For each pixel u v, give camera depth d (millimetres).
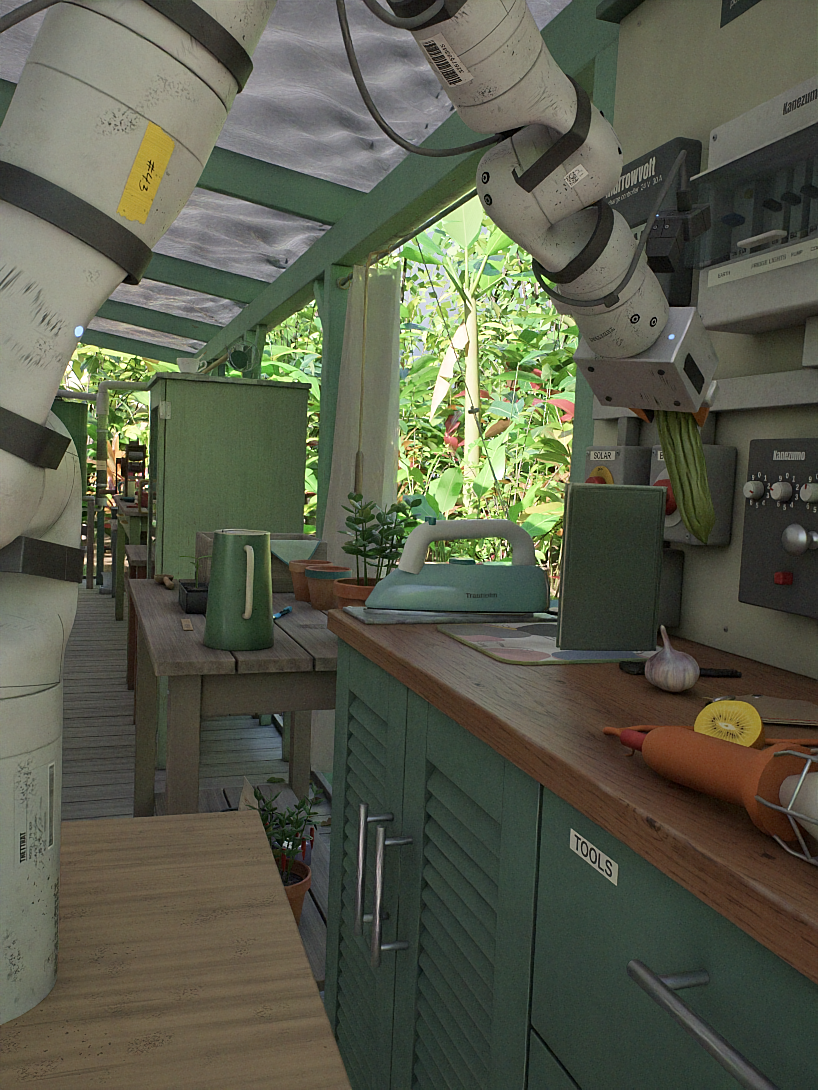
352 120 2706
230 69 452
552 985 769
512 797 845
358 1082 1304
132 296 6006
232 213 3778
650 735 698
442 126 2296
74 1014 497
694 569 1288
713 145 1130
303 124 2787
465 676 1008
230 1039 481
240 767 3423
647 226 722
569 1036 742
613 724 839
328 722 3060
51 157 426
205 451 3305
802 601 1007
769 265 1033
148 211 451
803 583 1006
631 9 1460
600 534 1158
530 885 809
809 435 1088
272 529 3409
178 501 3290
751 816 582
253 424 3351
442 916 1015
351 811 1370
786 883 522
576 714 869
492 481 6238
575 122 626
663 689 979
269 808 1832
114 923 594
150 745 2452
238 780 3284
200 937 581
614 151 656
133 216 446
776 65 1153
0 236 431
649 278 759
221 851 709
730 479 1204
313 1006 513
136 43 423
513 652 1135
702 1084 585
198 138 457
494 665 1073
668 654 972
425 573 1384
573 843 738
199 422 3289
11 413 438
